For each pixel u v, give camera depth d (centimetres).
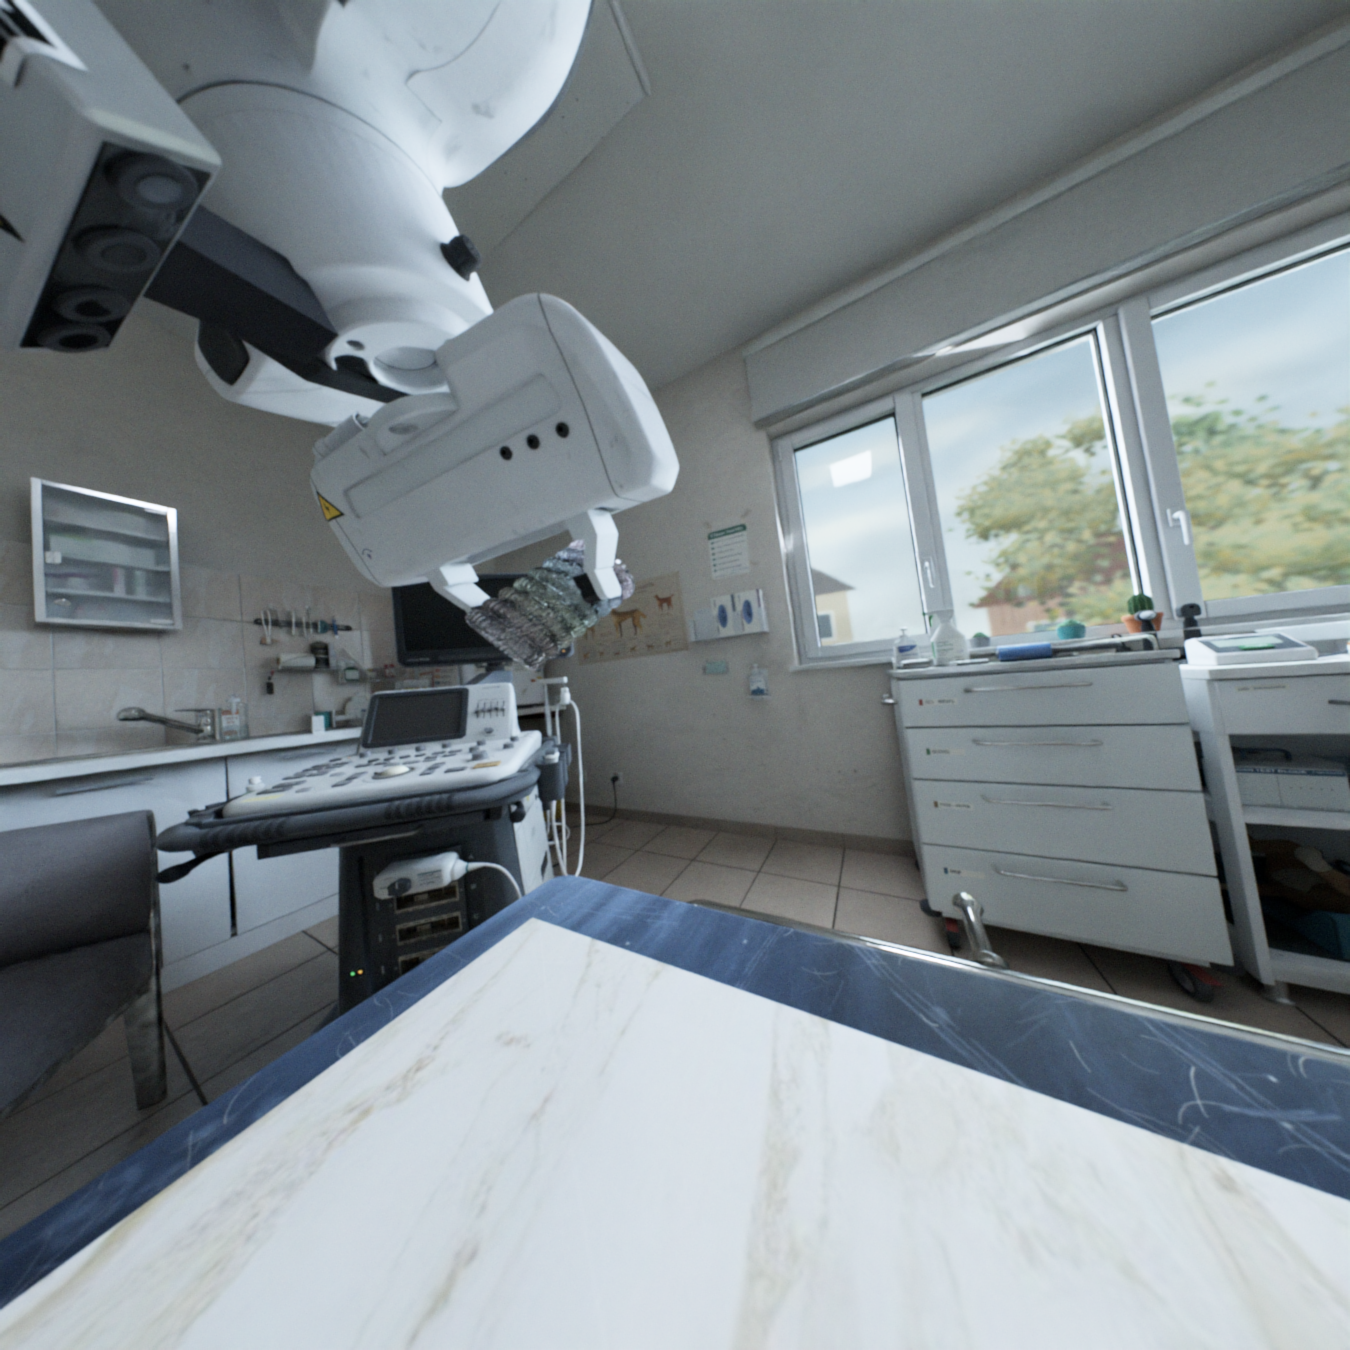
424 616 112.5
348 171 11.2
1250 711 73.7
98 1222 10.5
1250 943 74.9
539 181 108.6
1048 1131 10.7
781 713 165.9
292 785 65.1
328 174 11.0
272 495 165.8
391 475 17.2
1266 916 84.2
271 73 10.2
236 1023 90.7
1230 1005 74.6
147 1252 9.7
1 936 61.5
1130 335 117.5
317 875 132.0
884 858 143.0
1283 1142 10.1
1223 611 109.4
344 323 12.9
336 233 11.3
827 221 128.3
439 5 9.9
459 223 116.6
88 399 127.9
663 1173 10.5
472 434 15.2
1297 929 78.5
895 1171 10.1
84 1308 8.9
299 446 176.2
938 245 130.3
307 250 11.3
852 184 119.0
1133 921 78.0
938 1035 13.7
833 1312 8.0
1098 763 80.1
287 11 10.2
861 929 105.1
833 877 132.8
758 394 163.2
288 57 10.3
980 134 110.1
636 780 205.5
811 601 165.8
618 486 14.4
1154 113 108.8
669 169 112.0
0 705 108.3
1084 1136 10.5
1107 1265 8.3
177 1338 8.3
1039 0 88.4
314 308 11.8
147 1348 8.2
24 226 7.5
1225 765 75.5
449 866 74.8
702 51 91.6
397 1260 9.2
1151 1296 7.8
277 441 169.5
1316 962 72.0
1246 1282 7.9
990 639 130.1
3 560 111.3
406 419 14.3
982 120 107.3
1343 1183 9.2
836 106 102.3
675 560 191.1
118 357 134.4
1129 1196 9.3
